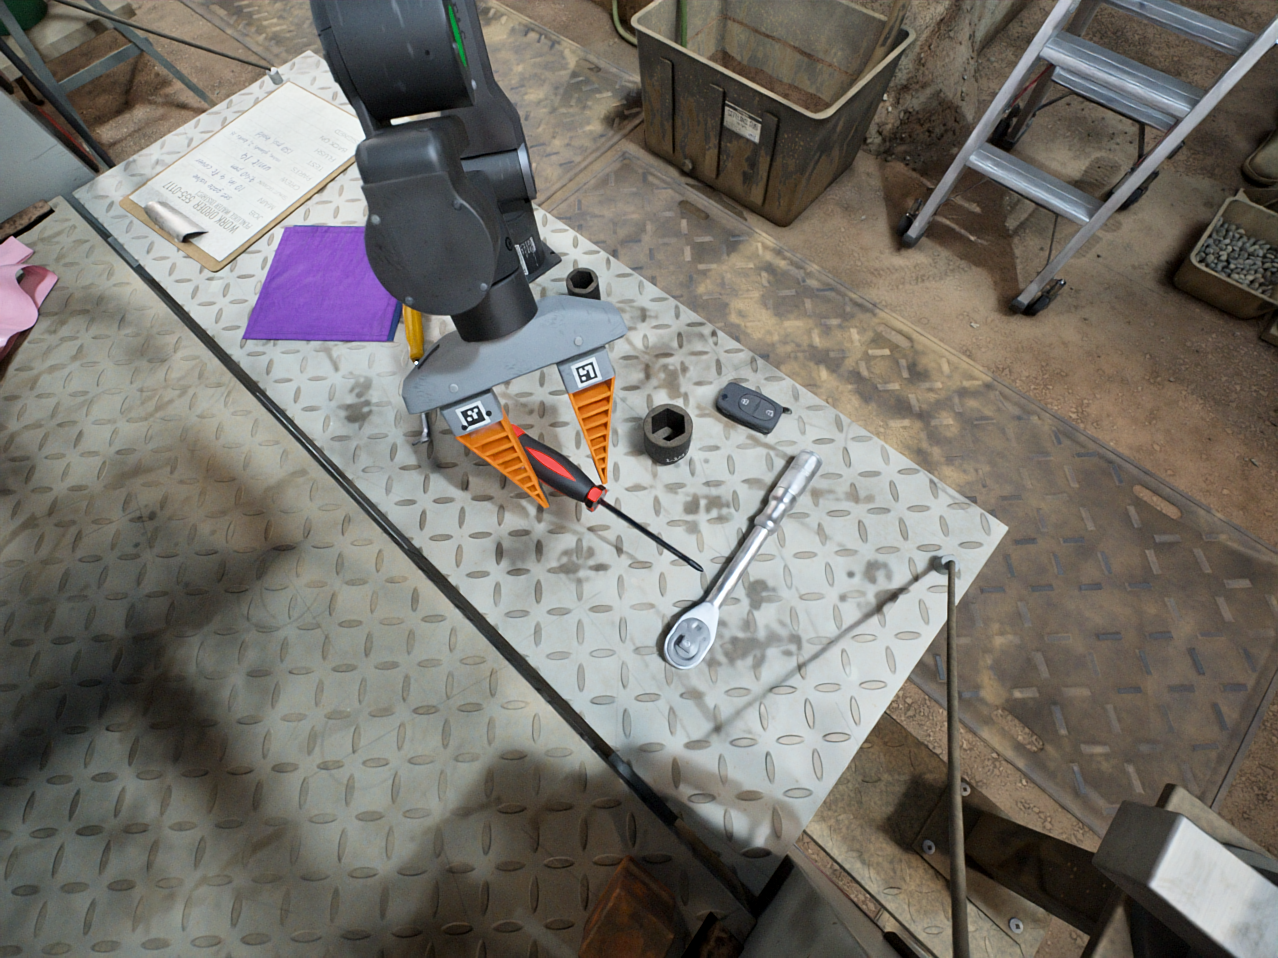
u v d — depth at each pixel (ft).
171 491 1.877
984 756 3.925
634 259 5.773
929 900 2.136
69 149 2.767
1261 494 4.578
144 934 1.403
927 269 5.601
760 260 5.705
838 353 5.230
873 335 5.302
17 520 1.857
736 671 1.590
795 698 1.557
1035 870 1.791
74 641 1.694
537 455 1.436
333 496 1.848
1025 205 5.877
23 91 6.997
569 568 1.723
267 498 1.854
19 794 1.537
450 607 1.691
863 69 5.478
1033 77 6.648
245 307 2.172
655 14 5.359
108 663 1.665
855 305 5.444
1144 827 1.137
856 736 1.515
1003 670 4.122
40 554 1.807
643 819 1.458
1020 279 5.506
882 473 1.806
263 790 1.518
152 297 2.209
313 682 1.622
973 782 3.866
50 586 1.764
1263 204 5.466
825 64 5.690
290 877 1.438
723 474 1.826
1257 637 4.142
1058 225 5.759
